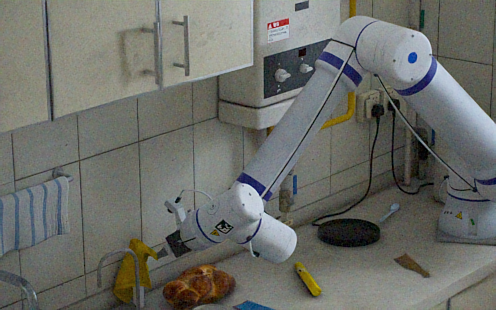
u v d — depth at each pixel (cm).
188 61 294.2
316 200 405.2
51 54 268.7
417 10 427.5
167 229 355.3
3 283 314.2
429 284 355.6
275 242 328.0
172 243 330.5
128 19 283.6
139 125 339.2
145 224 348.2
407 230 394.1
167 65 295.6
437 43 427.6
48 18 266.3
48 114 271.3
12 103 263.5
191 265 363.3
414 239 387.1
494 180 361.1
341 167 412.0
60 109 273.6
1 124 262.4
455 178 383.2
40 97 268.8
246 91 352.3
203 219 322.5
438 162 413.1
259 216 319.8
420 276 360.8
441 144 409.9
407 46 329.8
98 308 338.4
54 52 269.3
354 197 417.8
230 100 357.0
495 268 373.8
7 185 309.3
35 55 265.6
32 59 265.2
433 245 382.5
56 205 312.3
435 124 348.6
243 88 352.7
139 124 339.1
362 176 421.9
